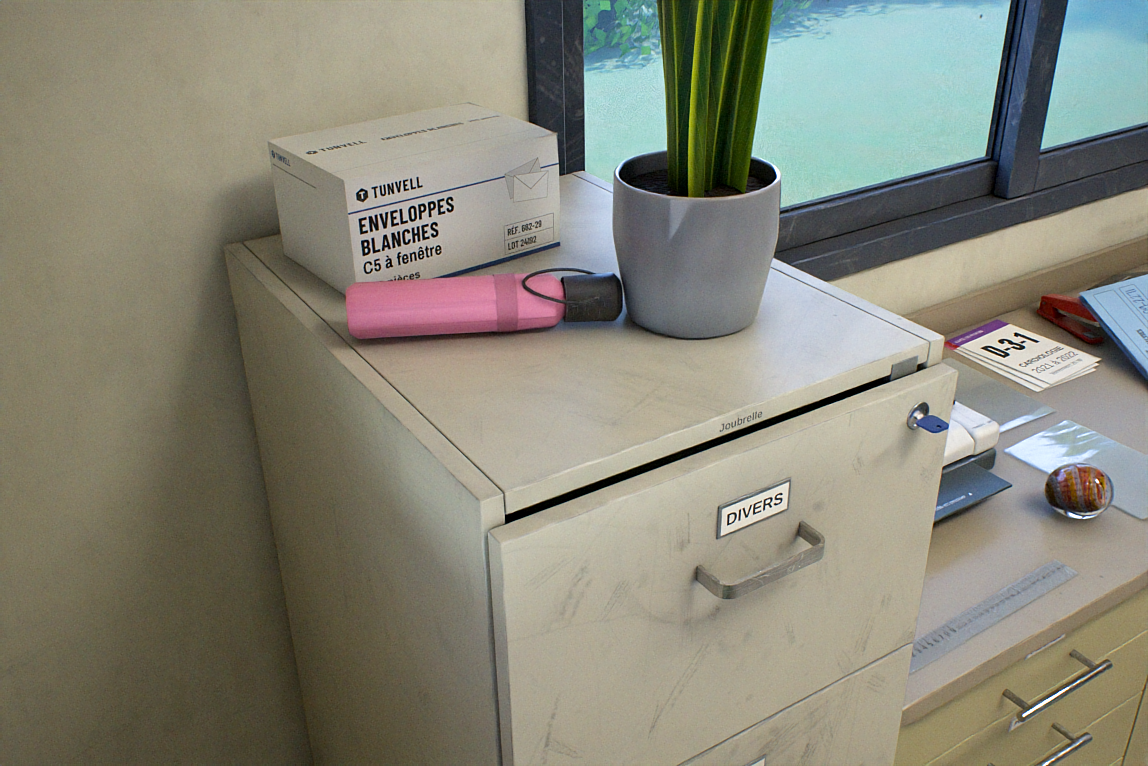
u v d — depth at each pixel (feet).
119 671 4.533
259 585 4.736
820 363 3.106
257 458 4.489
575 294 3.249
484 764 3.009
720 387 2.991
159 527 4.374
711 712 3.229
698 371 3.075
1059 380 6.006
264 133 3.985
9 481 3.983
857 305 3.448
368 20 4.028
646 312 3.257
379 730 3.929
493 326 3.245
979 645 4.186
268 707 5.021
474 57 4.311
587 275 3.296
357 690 4.055
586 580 2.718
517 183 3.716
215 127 3.884
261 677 4.934
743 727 3.351
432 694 3.253
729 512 2.902
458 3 4.189
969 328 6.614
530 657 2.718
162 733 4.766
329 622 4.150
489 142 3.649
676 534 2.833
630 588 2.819
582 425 2.824
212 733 4.909
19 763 4.452
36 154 3.611
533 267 3.763
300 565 4.317
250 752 5.067
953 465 5.052
